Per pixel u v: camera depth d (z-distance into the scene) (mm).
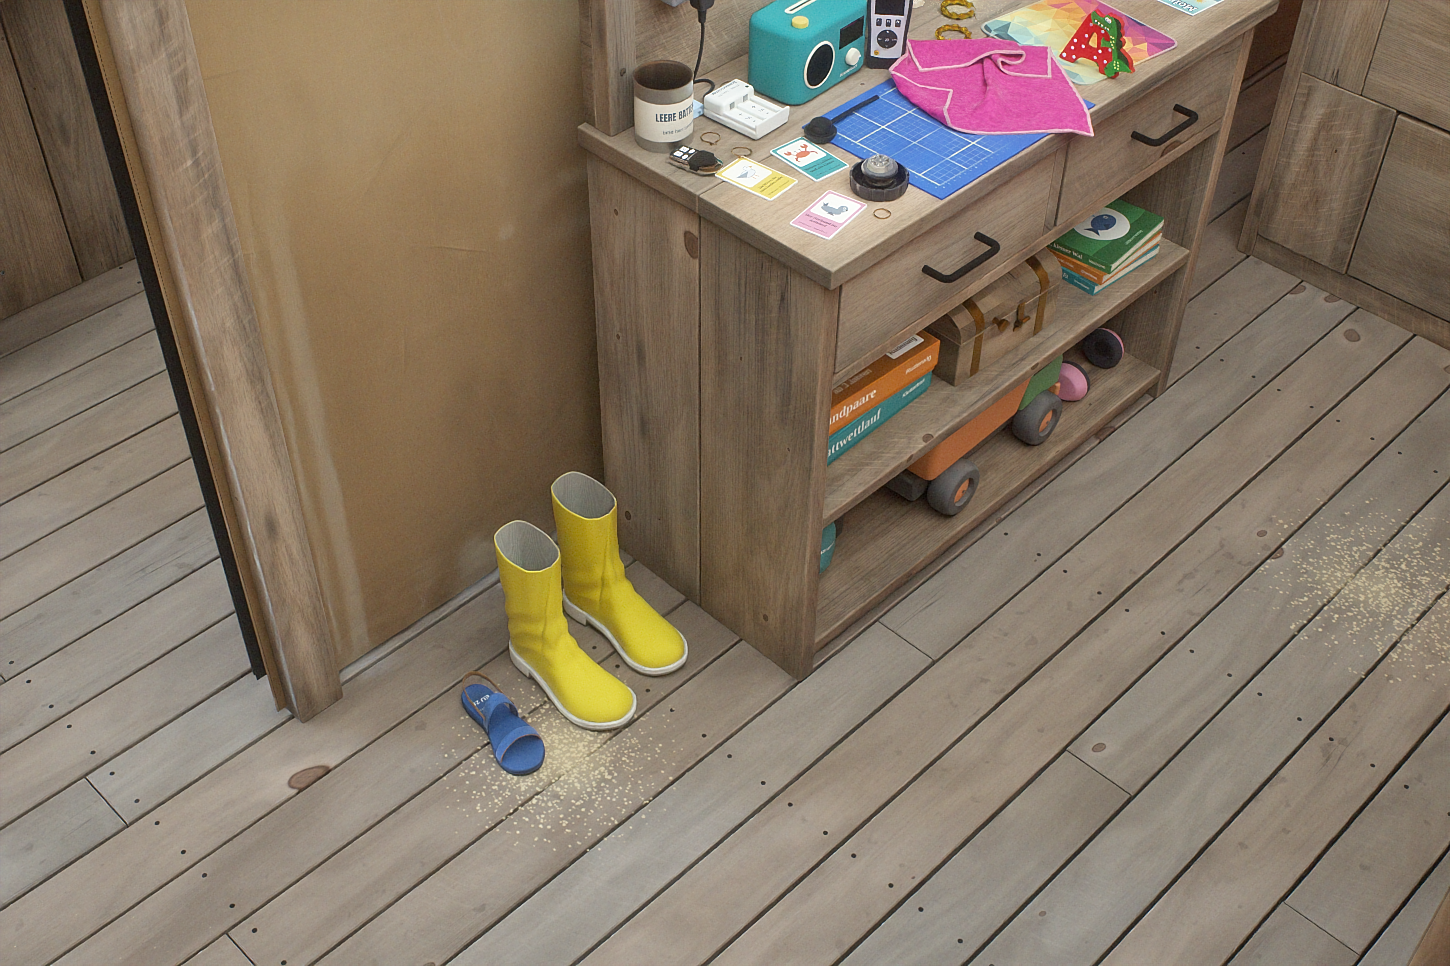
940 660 2361
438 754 2232
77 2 1574
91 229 2950
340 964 2003
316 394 2026
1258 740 2261
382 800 2177
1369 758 2241
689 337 2103
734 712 2289
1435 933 441
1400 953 2026
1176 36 2209
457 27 1879
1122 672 2347
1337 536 2549
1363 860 2123
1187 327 2925
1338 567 2500
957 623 2413
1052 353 2396
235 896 2070
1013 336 2375
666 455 2285
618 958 2012
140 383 2790
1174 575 2486
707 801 2180
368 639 2334
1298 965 2012
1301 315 2954
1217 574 2488
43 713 2277
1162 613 2430
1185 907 2070
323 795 2182
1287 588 2468
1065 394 2660
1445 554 2523
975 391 2326
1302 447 2697
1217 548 2528
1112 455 2680
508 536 2228
